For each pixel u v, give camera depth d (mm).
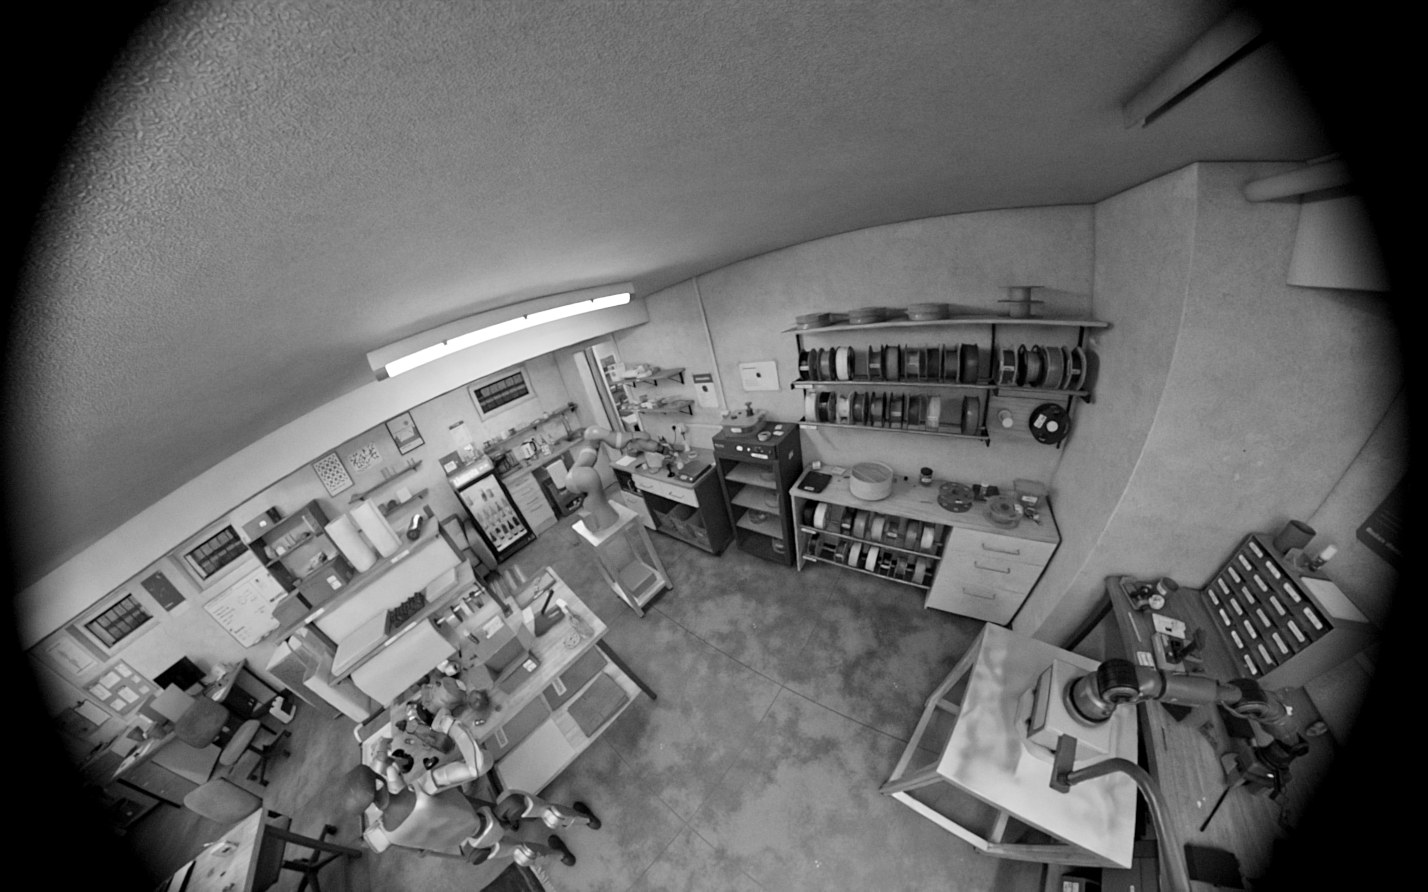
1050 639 805
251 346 224
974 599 1262
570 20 106
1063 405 882
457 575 1062
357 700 613
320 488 1852
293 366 397
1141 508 448
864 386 1594
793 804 854
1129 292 418
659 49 161
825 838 679
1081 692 285
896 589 1770
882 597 1758
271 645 1207
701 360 2301
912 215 938
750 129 338
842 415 1603
